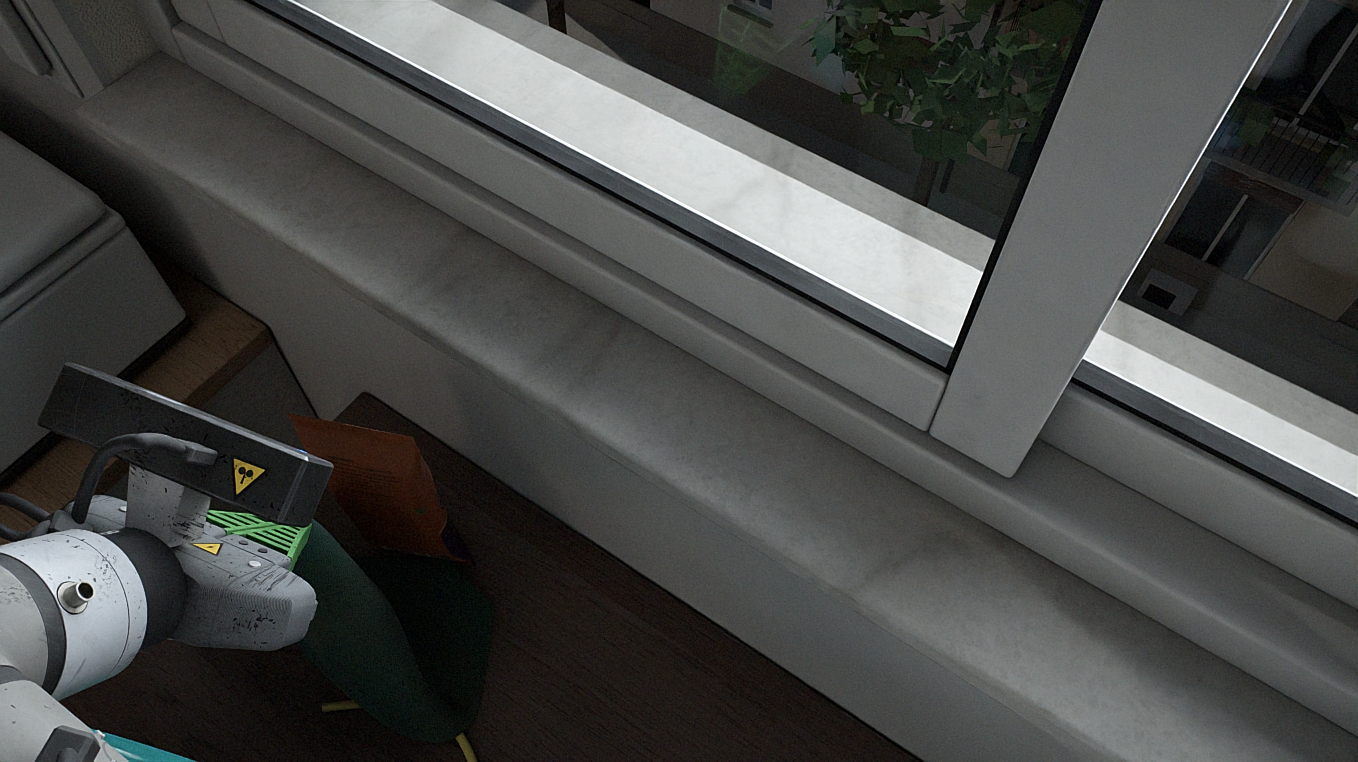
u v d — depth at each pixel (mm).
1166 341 584
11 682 325
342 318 741
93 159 828
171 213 807
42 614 365
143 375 840
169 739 685
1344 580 451
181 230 824
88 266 745
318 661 653
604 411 554
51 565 381
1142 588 477
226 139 664
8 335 718
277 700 699
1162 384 569
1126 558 474
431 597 735
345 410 823
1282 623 458
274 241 630
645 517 665
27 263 703
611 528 720
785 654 693
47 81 754
